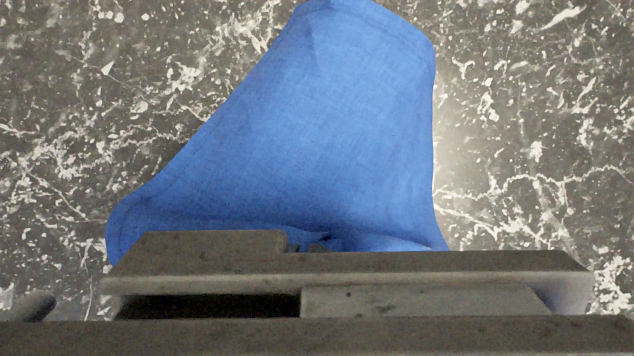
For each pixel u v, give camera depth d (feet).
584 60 0.878
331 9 0.580
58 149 0.783
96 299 0.819
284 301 0.214
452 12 0.838
